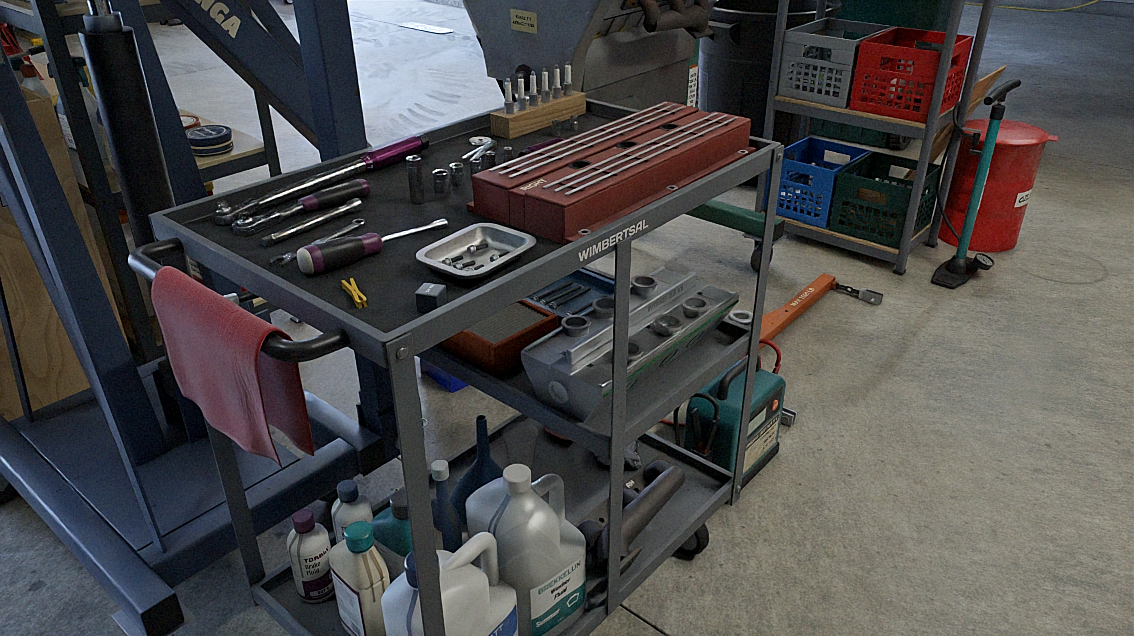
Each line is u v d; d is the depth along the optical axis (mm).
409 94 4756
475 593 1150
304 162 3800
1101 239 3036
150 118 1491
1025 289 2718
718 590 1660
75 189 1967
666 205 1130
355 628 1335
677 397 1343
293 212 1131
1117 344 2430
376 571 1270
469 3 2235
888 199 2751
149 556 1480
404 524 1316
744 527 1808
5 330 1678
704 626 1586
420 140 1338
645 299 1459
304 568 1385
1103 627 1583
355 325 850
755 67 3244
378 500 1888
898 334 2486
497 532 1247
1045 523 1815
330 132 1382
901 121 2617
